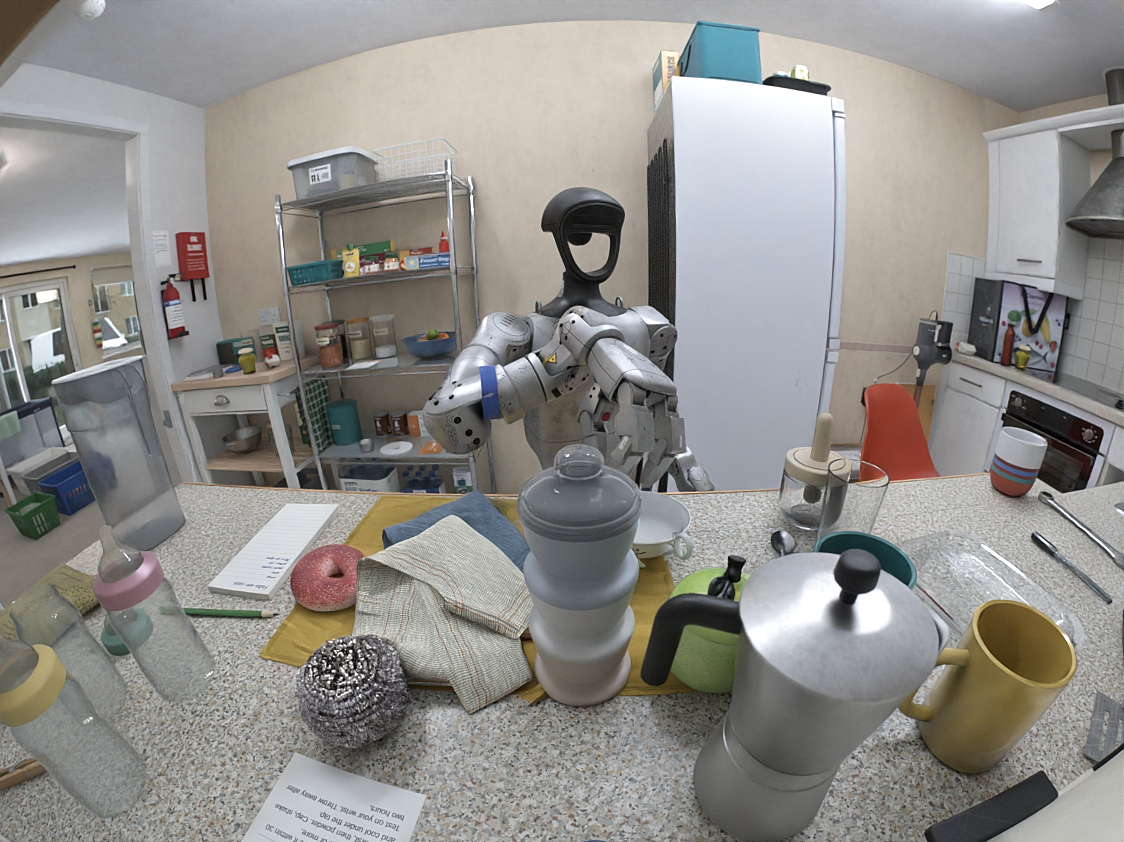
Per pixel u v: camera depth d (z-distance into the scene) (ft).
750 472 4.749
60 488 6.182
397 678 0.864
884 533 1.434
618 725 0.852
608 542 0.750
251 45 3.662
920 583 1.140
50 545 5.287
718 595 0.830
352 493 1.938
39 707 0.347
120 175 5.900
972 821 0.364
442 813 0.645
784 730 0.459
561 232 1.926
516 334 1.967
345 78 4.848
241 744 0.709
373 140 5.216
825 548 0.977
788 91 3.297
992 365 4.691
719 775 0.606
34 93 1.913
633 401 1.273
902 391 4.538
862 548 0.965
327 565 1.314
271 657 0.979
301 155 5.267
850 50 4.313
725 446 4.651
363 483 6.225
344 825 0.586
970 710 0.540
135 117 3.580
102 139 4.186
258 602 1.189
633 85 4.866
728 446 4.649
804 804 0.512
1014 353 4.639
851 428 6.427
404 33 4.424
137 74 3.114
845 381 6.160
